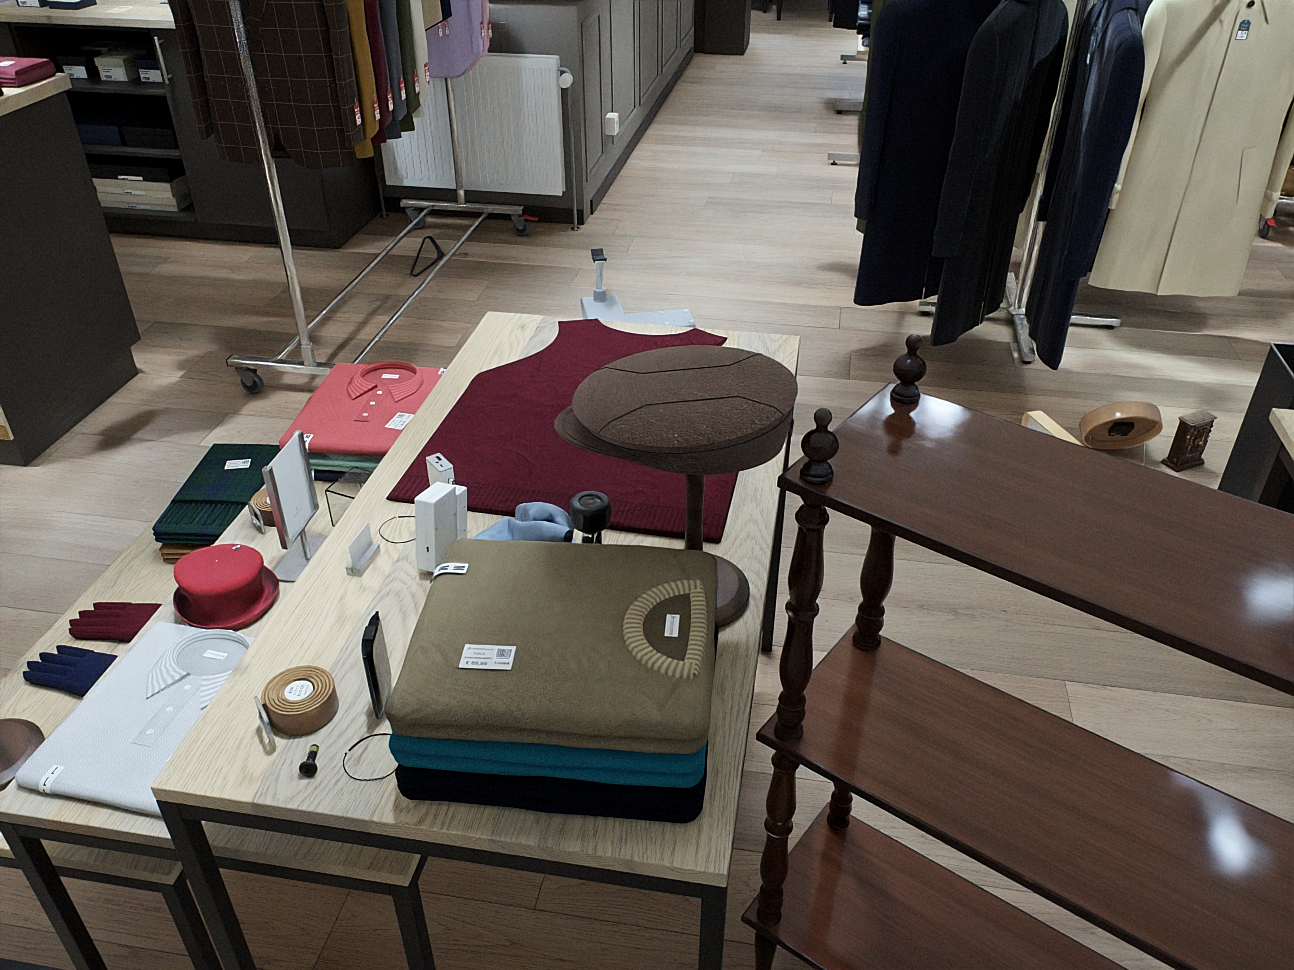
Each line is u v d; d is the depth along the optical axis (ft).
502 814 3.580
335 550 4.777
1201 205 11.568
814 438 3.783
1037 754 4.602
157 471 10.021
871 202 11.014
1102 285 12.284
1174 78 10.917
